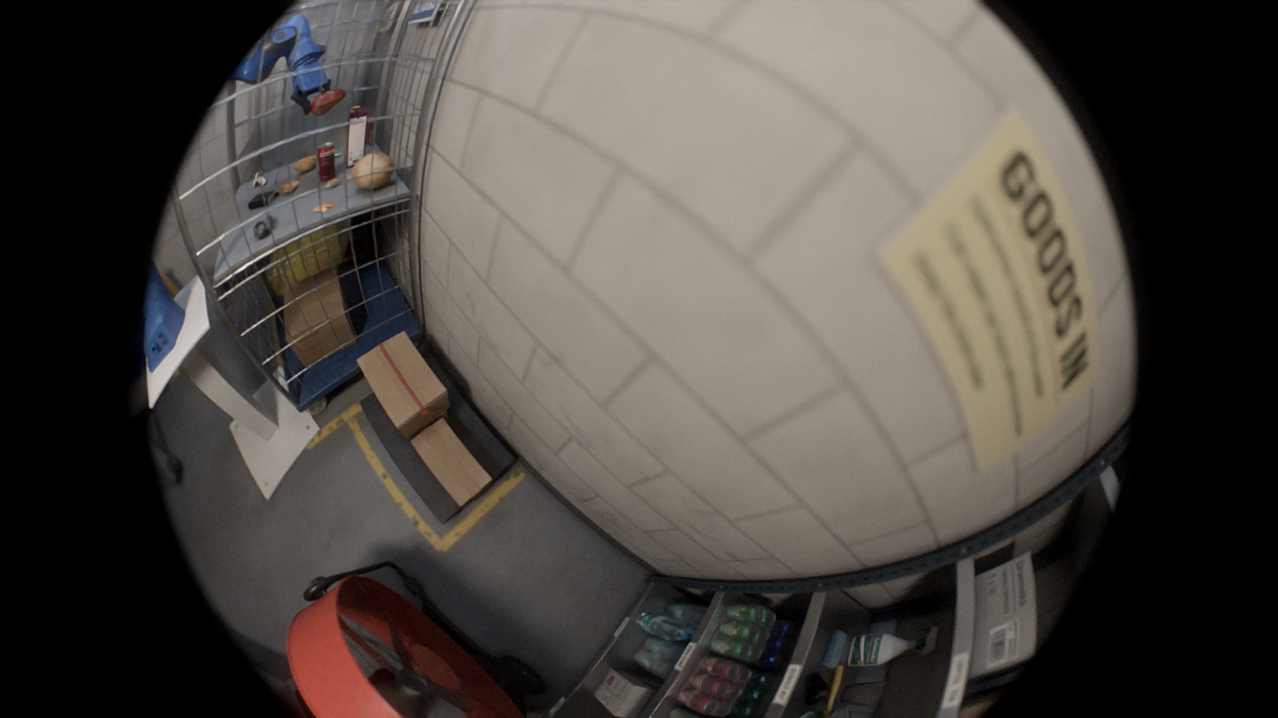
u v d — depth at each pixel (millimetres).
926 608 293
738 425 412
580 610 848
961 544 229
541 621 748
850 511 367
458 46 263
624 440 590
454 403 981
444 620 540
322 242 806
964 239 134
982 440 179
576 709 471
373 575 505
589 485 832
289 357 539
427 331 1043
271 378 354
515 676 447
